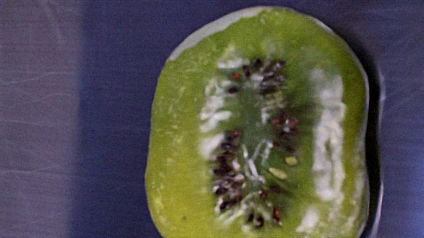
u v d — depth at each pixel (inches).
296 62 5.12
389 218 5.19
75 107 6.22
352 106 5.02
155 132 5.60
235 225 5.36
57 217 6.34
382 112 5.18
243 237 5.33
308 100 5.10
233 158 5.37
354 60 5.05
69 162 6.26
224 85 5.37
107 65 6.08
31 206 6.44
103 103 6.11
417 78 5.08
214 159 5.43
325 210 5.08
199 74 5.43
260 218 5.30
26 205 6.46
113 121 6.07
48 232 6.38
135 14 5.95
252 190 5.32
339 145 5.04
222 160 5.40
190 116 5.46
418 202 5.11
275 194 5.25
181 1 5.78
